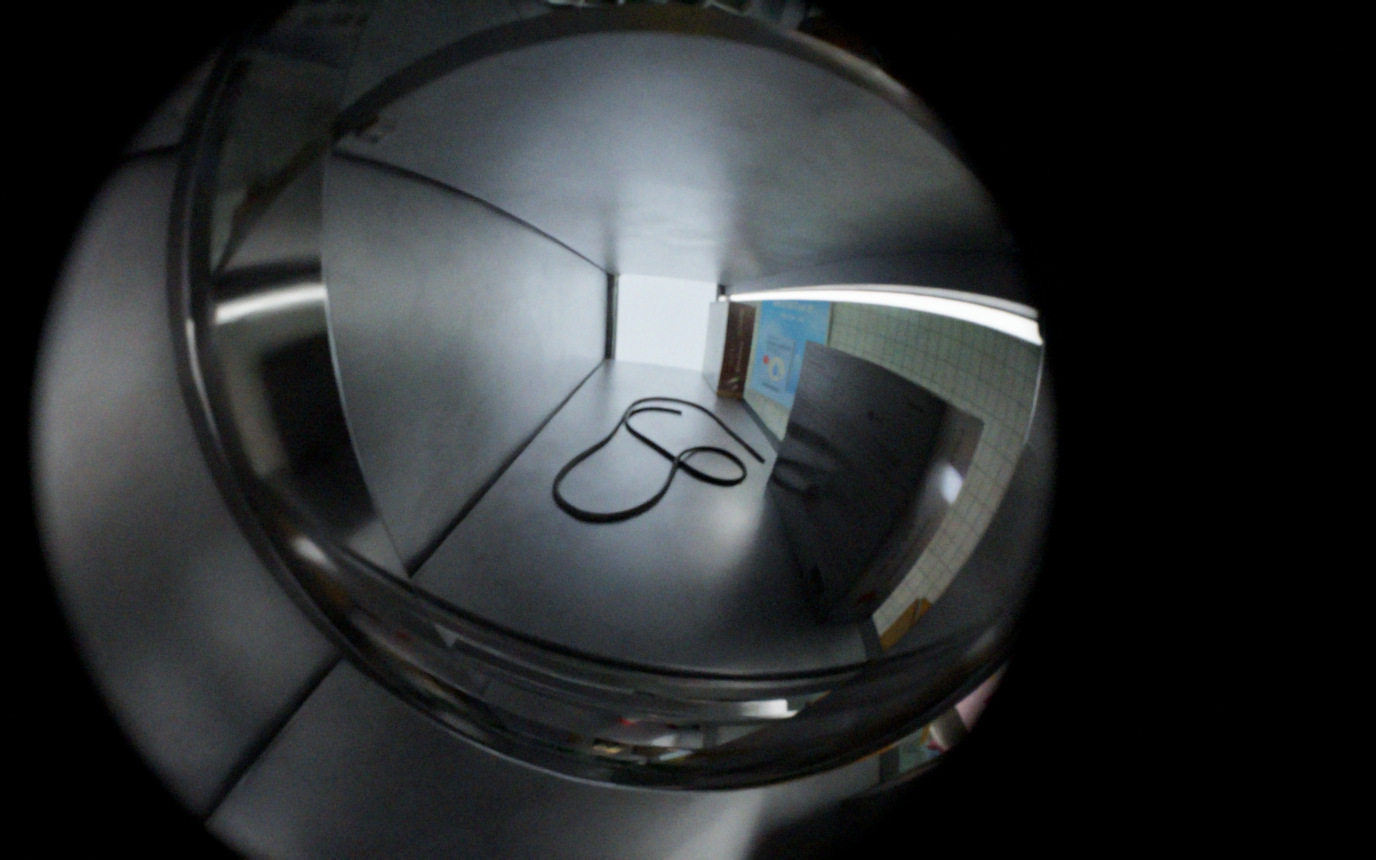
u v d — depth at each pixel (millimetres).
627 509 252
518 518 253
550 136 94
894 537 78
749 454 344
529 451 362
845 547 118
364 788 52
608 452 357
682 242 297
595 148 105
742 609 152
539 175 144
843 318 902
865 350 806
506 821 52
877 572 88
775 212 129
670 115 63
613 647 144
